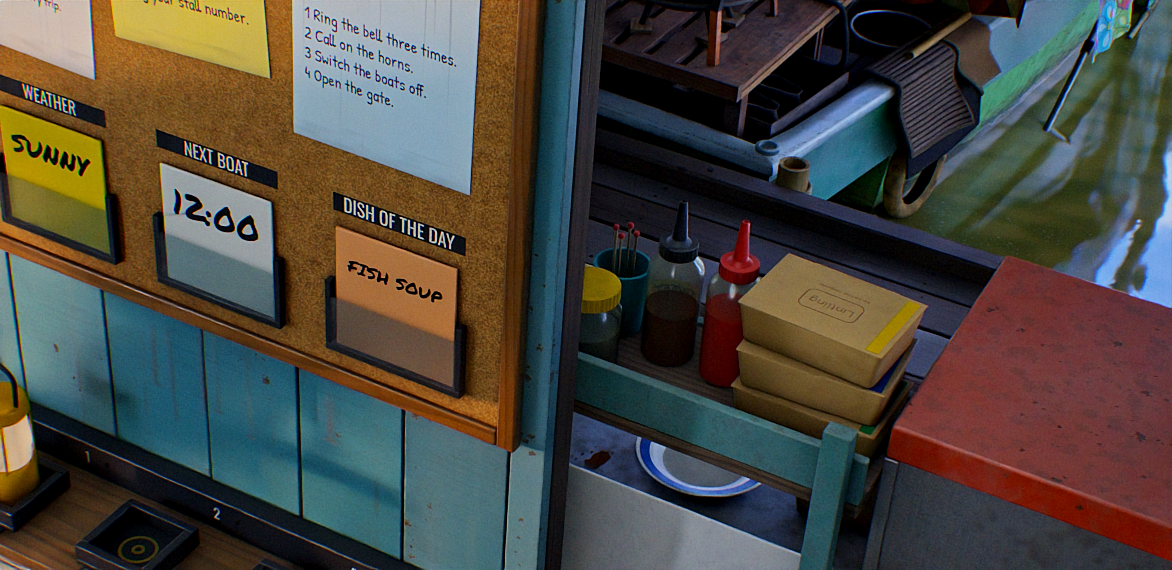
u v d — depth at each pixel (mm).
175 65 1931
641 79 5343
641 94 5267
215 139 1957
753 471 2004
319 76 1839
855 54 5562
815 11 5234
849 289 2021
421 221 1871
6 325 2320
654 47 5033
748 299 1993
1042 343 2090
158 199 2047
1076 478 1894
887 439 2058
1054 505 1898
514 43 1705
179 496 2267
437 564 2144
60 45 1999
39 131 2077
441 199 1844
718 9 4838
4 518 2231
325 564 2193
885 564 2054
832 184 5240
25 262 2239
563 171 1768
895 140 5471
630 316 2165
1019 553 1957
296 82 1858
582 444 2683
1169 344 2105
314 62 1834
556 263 1829
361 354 1996
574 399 2083
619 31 5050
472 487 2050
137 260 2115
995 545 1967
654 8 5187
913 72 5344
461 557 2117
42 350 2309
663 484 2586
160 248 2069
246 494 2251
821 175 5162
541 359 1902
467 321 1909
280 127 1902
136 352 2220
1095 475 1900
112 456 2294
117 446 2305
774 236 4688
